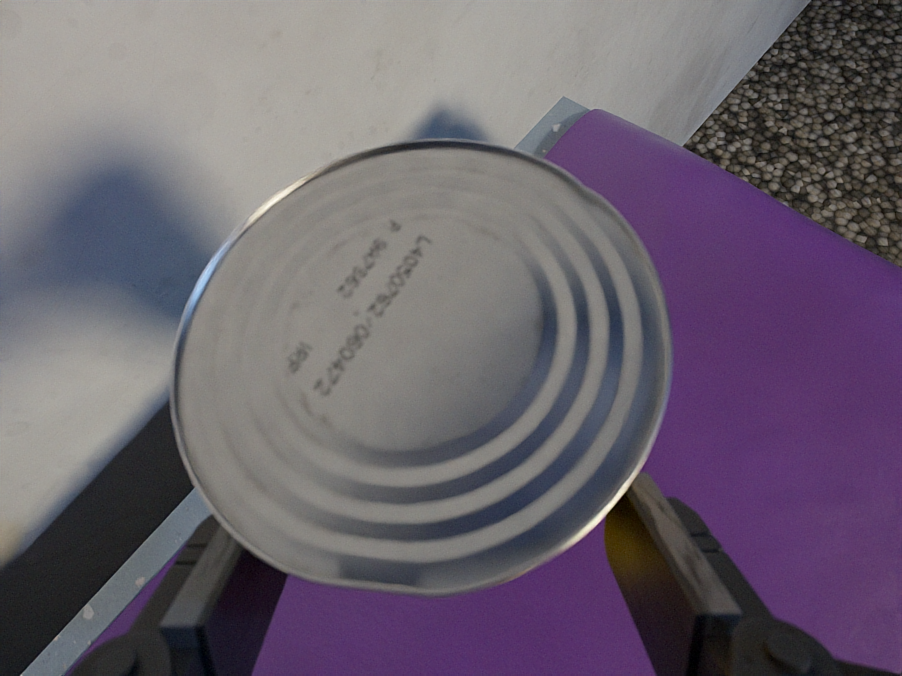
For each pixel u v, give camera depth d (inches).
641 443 2.53
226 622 2.98
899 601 7.78
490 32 16.20
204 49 10.16
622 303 2.91
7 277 10.03
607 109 26.69
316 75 12.47
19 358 11.26
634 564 3.62
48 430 13.03
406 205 3.45
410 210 3.43
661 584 3.16
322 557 2.45
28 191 9.39
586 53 21.48
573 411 2.65
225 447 2.78
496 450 2.59
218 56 10.45
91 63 8.89
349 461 2.67
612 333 2.81
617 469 2.48
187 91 10.43
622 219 3.13
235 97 11.28
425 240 3.26
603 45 22.13
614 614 8.58
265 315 3.15
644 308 2.86
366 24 12.61
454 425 2.67
